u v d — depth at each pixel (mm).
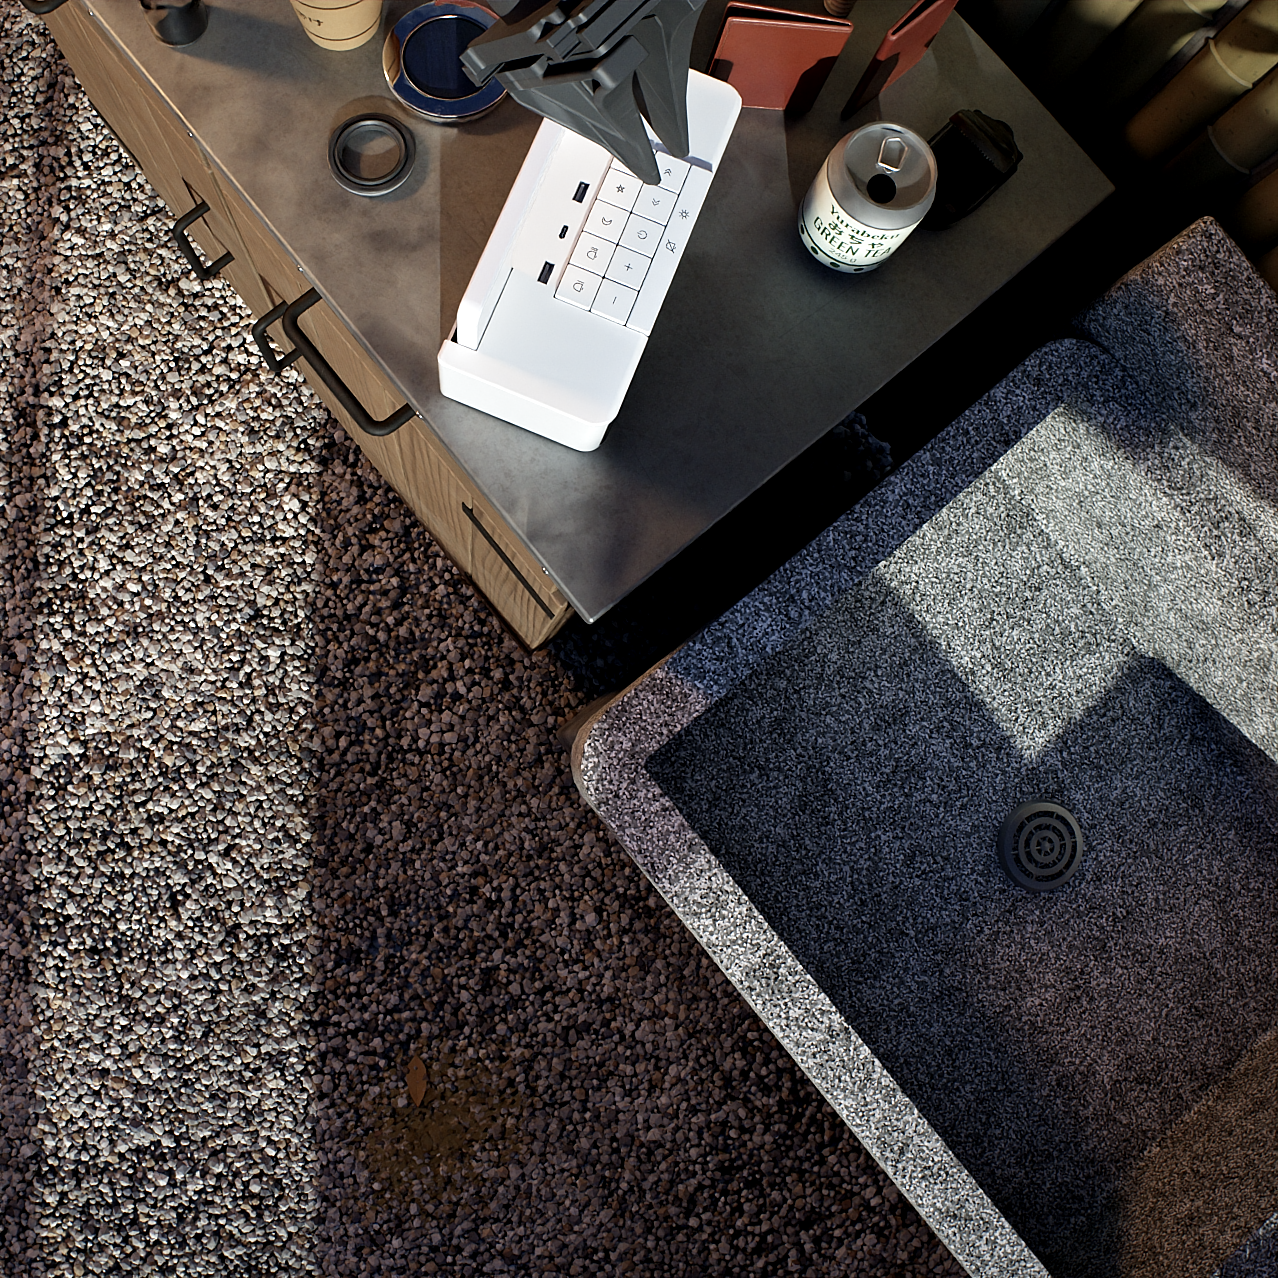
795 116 801
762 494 1633
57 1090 1527
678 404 770
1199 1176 838
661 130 544
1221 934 931
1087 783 950
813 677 964
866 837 945
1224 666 882
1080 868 940
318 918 1555
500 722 1591
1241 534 819
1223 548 818
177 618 1609
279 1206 1498
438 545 1536
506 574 1115
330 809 1575
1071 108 893
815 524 1477
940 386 1318
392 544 1643
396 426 882
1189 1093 911
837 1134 1509
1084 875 939
